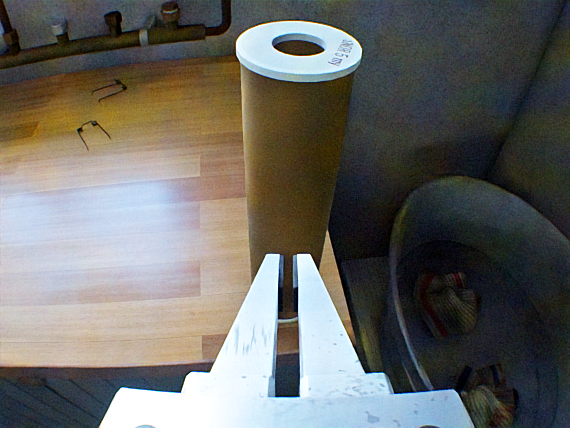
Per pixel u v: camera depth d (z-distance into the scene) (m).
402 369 0.636
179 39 0.560
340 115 0.200
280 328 0.356
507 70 0.786
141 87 0.614
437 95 0.825
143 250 0.405
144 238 0.415
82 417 0.576
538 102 0.807
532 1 0.653
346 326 0.360
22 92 0.613
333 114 0.195
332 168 0.230
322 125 0.196
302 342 0.112
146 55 0.664
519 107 0.875
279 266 0.171
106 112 0.567
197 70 0.652
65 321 0.345
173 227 0.427
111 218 0.431
